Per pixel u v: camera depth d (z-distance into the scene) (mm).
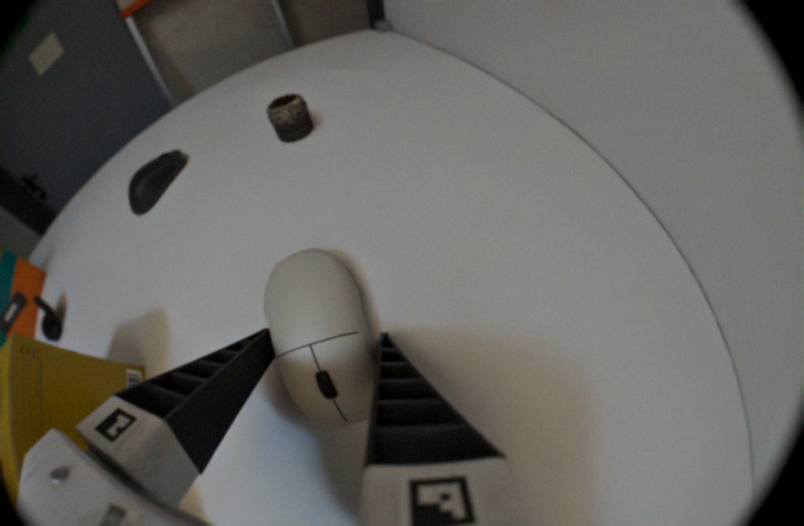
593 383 120
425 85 272
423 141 220
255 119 273
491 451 51
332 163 215
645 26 74
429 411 76
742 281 79
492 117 234
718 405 78
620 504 75
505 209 180
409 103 252
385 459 66
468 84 271
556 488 94
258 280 171
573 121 215
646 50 90
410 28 362
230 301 166
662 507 58
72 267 212
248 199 207
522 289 153
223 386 86
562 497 90
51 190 479
